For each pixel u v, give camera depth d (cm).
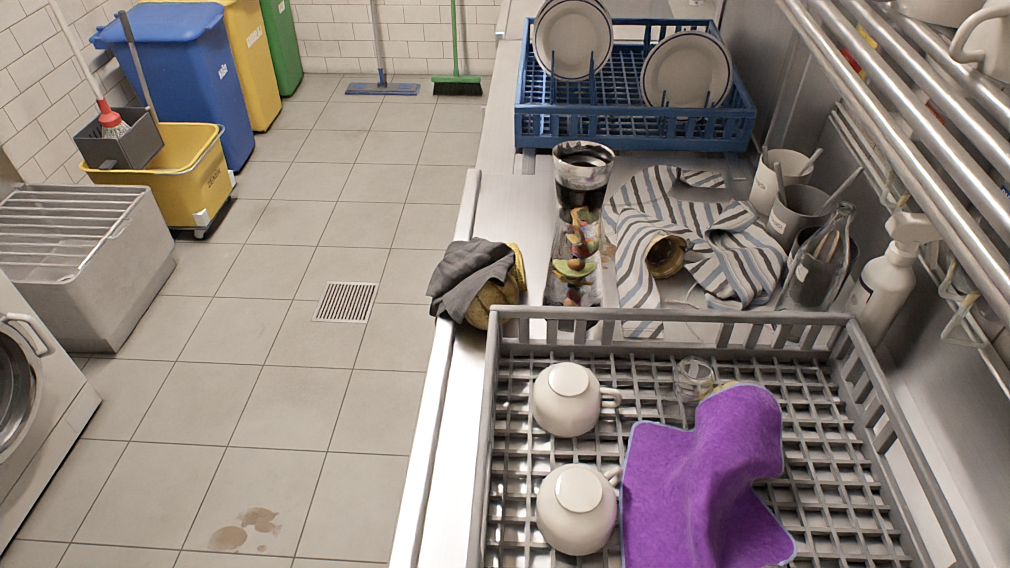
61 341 203.4
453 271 98.6
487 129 140.9
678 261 103.0
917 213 76.7
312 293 226.2
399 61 355.0
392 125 316.2
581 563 67.7
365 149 299.4
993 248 30.1
